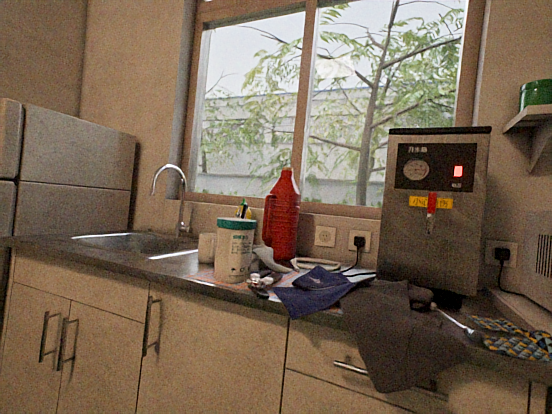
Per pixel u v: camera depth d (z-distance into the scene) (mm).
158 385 793
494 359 469
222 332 720
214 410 719
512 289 931
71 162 1286
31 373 1014
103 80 1765
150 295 773
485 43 993
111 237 1309
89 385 899
